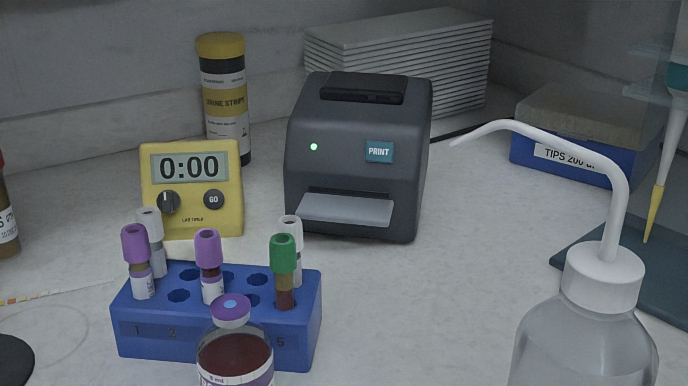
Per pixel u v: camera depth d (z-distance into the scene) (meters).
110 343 0.426
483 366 0.408
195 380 0.397
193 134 0.724
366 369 0.405
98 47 0.648
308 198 0.513
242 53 0.609
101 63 0.656
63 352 0.418
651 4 0.688
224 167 0.530
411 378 0.399
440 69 0.746
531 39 0.841
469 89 0.782
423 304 0.463
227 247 0.527
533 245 0.532
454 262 0.510
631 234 0.532
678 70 0.433
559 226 0.558
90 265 0.504
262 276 0.428
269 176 0.640
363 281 0.487
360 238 0.540
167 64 0.692
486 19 0.754
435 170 0.653
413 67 0.720
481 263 0.509
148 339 0.403
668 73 0.441
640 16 0.702
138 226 0.390
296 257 0.383
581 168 0.623
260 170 0.652
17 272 0.496
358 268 0.502
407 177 0.501
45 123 0.636
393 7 0.814
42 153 0.646
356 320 0.447
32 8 0.604
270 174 0.644
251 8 0.716
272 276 0.424
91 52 0.647
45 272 0.496
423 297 0.470
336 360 0.412
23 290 0.476
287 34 0.752
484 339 0.430
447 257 0.516
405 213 0.515
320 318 0.439
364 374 0.402
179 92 0.696
